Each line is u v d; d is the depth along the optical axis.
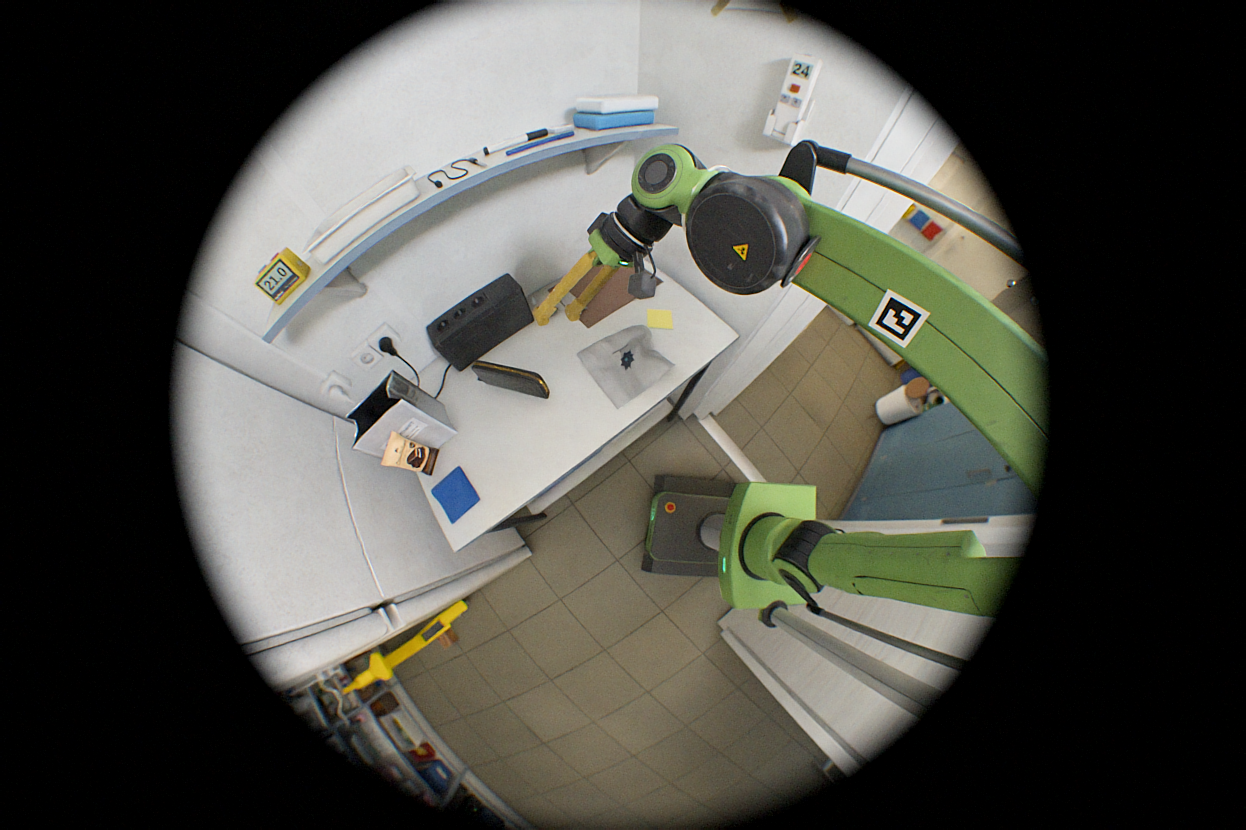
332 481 0.378
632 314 0.726
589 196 0.594
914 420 1.056
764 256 0.148
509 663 0.976
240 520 0.140
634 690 0.914
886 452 1.158
